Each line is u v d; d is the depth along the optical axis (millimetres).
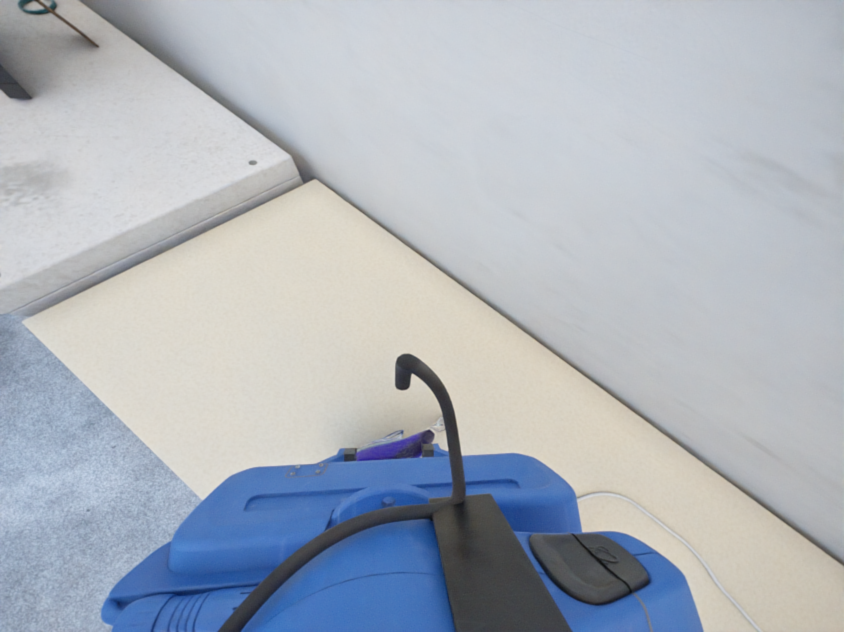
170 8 270
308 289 312
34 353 912
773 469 236
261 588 64
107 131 306
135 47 347
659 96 100
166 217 287
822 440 177
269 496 136
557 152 140
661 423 301
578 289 213
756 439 219
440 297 324
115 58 339
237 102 346
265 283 310
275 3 181
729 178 106
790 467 219
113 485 823
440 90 154
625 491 277
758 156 96
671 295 164
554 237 187
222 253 316
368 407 280
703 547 268
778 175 97
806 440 186
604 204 146
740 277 131
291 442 264
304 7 169
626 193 134
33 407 865
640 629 61
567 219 168
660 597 66
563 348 308
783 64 79
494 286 297
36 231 264
